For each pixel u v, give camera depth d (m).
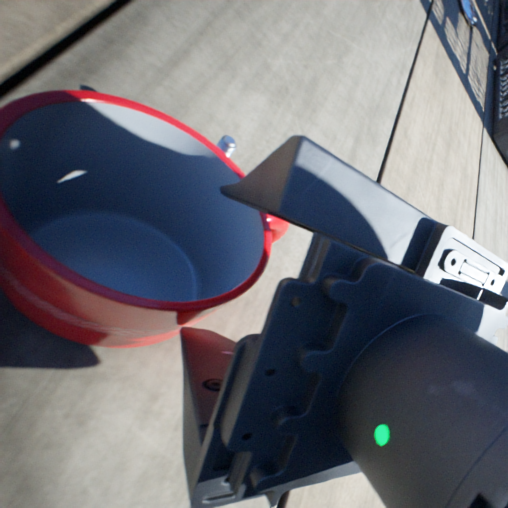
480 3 0.848
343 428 0.086
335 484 0.250
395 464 0.069
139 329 0.130
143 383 0.170
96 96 0.105
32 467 0.136
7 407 0.134
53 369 0.146
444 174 0.499
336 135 0.322
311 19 0.324
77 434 0.148
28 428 0.137
